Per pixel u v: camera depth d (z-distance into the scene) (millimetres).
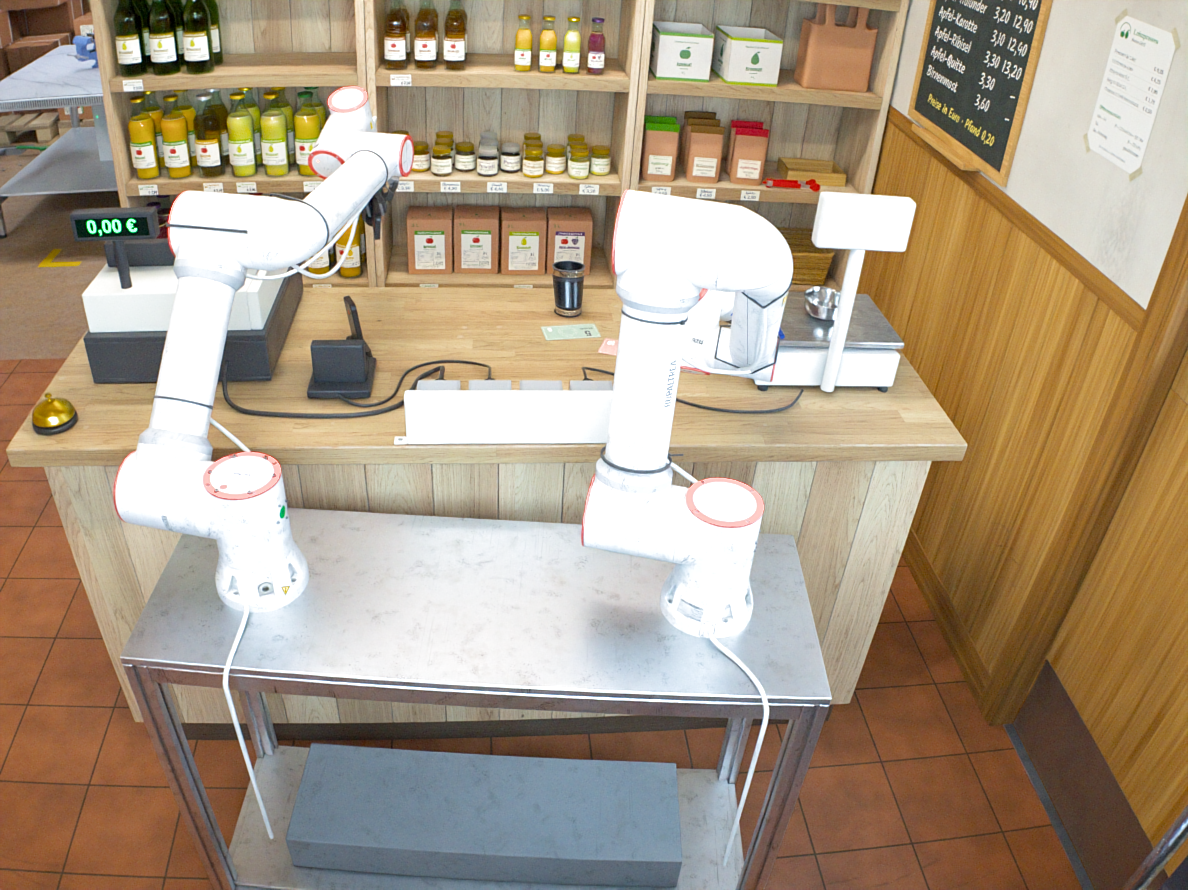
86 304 1665
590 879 1791
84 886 1821
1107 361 1903
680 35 2783
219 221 1382
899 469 1883
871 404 1882
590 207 3392
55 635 2392
